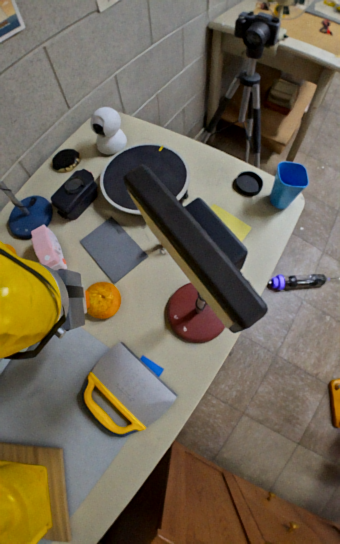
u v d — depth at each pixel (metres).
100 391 0.479
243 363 1.178
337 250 1.333
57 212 0.601
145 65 0.812
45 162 0.681
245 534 0.492
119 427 0.443
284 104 1.370
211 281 0.166
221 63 1.121
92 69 0.644
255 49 0.588
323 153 1.566
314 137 1.618
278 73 1.570
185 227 0.177
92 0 0.495
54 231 0.603
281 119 1.399
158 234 0.223
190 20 0.846
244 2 1.008
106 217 0.606
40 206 0.609
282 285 1.226
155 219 0.186
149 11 0.661
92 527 0.386
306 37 0.865
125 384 0.474
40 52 0.487
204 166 0.640
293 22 0.920
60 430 0.455
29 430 0.455
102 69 0.674
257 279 0.537
